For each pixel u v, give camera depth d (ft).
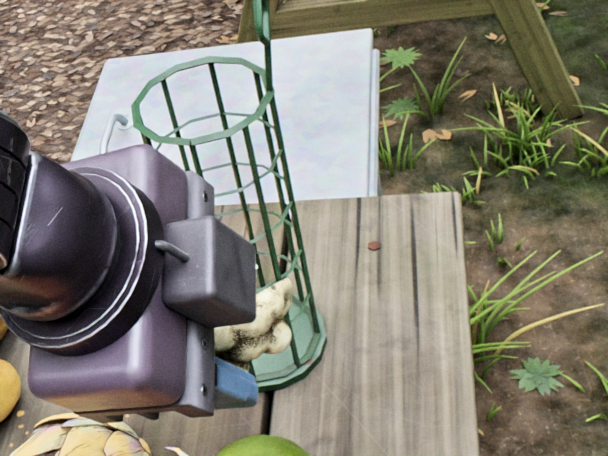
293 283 2.230
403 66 6.632
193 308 1.162
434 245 2.188
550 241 5.153
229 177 3.517
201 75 4.052
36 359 1.197
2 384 2.114
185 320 1.201
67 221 1.051
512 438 4.393
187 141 1.653
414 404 1.903
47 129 7.350
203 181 1.315
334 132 3.528
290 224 1.974
